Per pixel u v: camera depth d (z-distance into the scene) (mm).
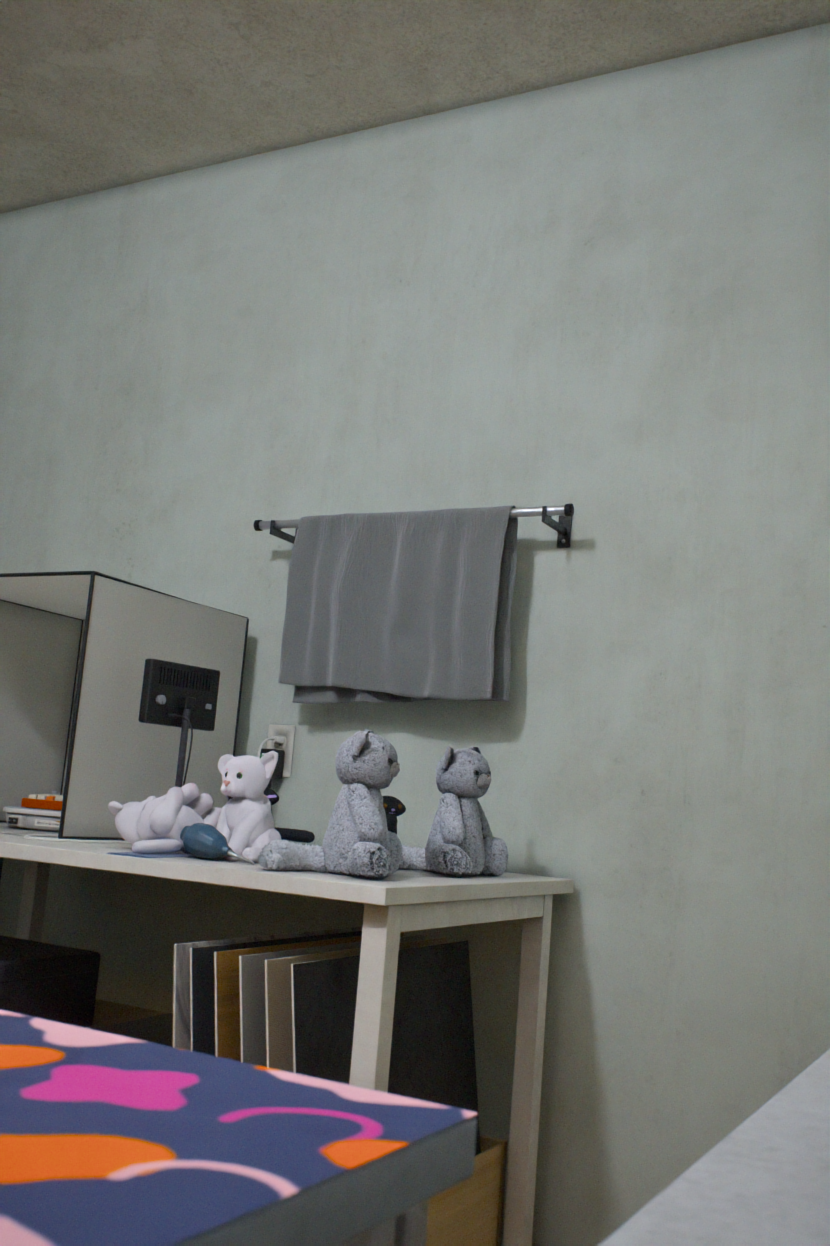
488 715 2407
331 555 2520
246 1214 274
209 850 1890
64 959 2241
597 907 2233
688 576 2263
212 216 3010
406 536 2418
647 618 2287
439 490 2555
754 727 2156
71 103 2817
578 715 2317
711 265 2353
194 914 2659
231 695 2601
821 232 2260
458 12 2386
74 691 2858
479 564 2339
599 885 2238
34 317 3256
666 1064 2124
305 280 2831
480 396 2548
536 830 2316
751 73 2386
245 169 2986
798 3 2281
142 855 1846
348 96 2700
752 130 2363
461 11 2382
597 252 2477
